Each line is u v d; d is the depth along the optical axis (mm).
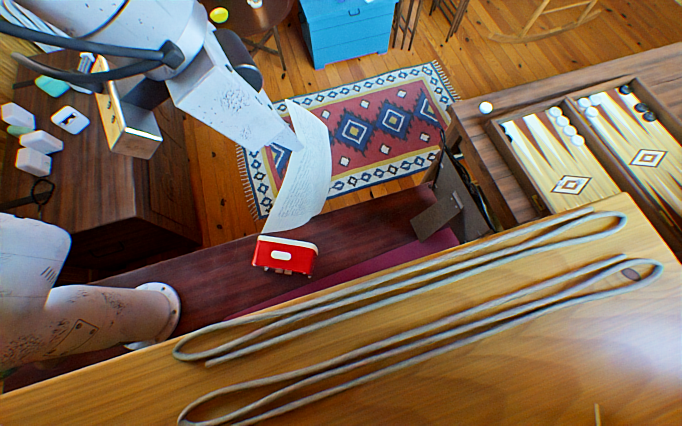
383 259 551
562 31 1861
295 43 1889
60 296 344
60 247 308
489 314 181
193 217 1353
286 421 161
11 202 935
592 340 175
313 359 173
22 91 1114
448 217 465
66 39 126
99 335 370
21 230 277
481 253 195
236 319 179
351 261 553
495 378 168
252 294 532
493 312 181
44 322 306
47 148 978
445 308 183
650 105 733
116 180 963
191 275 547
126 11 135
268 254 473
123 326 406
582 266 191
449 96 1701
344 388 164
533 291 182
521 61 1803
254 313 184
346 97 1708
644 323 178
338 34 1609
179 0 151
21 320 276
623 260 192
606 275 185
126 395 167
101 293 385
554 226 202
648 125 724
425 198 600
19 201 936
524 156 695
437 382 168
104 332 376
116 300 401
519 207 653
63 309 330
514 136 717
